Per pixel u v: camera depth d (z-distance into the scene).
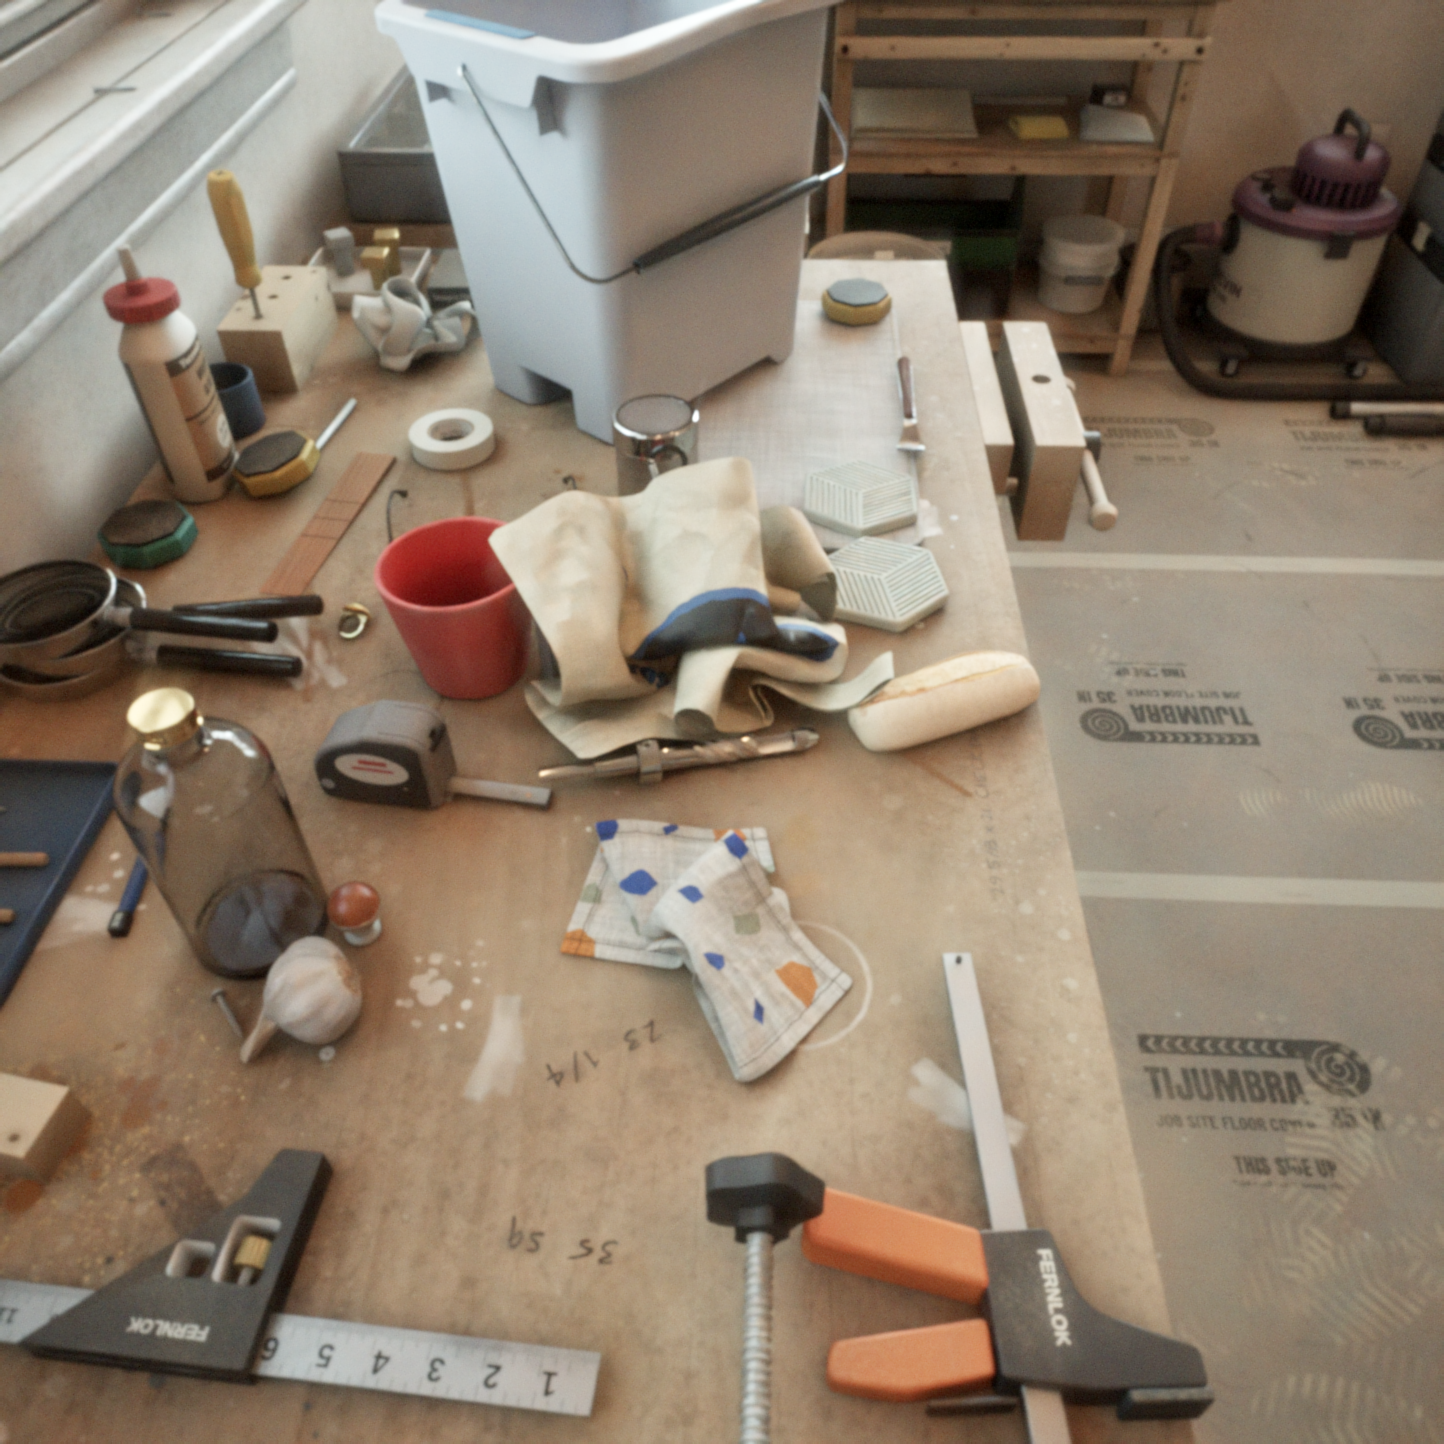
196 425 0.983
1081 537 2.444
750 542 0.792
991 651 0.831
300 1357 0.524
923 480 1.047
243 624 0.829
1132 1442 0.508
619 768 0.768
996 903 0.714
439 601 0.867
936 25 2.795
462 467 1.063
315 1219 0.578
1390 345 2.941
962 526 0.996
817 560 0.856
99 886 0.727
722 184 0.986
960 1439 0.509
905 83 2.885
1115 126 2.652
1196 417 2.786
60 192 0.885
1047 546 2.422
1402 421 2.690
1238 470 2.621
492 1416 0.517
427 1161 0.600
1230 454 2.669
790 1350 0.535
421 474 1.060
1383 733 2.026
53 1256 0.568
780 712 0.835
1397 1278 1.381
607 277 0.956
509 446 1.093
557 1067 0.637
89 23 1.127
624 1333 0.541
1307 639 2.205
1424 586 2.317
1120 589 2.318
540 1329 0.542
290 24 1.405
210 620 0.833
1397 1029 1.616
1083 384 2.903
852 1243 0.542
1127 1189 0.587
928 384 1.170
